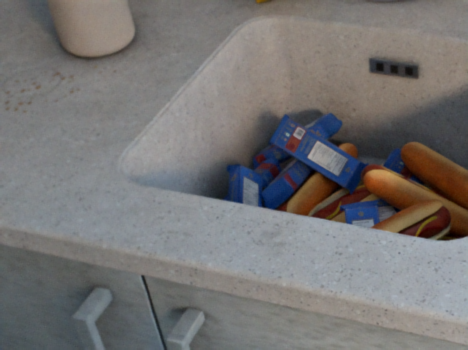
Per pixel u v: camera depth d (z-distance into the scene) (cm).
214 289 71.9
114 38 93.4
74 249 74.2
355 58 100.3
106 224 74.4
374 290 67.6
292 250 71.3
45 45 97.0
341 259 70.3
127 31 94.6
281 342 77.1
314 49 101.2
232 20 99.7
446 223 85.5
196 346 81.6
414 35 96.2
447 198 92.6
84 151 82.2
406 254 70.5
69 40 92.8
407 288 67.7
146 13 101.7
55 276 81.3
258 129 106.1
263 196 96.6
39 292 83.8
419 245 71.2
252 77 102.6
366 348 74.0
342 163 97.2
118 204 76.3
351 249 71.1
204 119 93.9
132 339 84.2
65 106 87.9
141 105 87.6
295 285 68.6
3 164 81.1
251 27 99.8
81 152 82.1
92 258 74.3
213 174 97.4
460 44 95.2
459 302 66.4
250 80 102.4
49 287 82.8
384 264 69.7
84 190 77.9
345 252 70.9
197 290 76.0
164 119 86.8
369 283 68.2
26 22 101.0
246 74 101.4
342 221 96.1
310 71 103.2
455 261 69.7
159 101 87.9
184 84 90.1
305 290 68.4
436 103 100.5
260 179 97.7
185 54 94.6
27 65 94.0
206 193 96.5
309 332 75.0
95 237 73.2
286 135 98.8
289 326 75.3
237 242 72.2
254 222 74.0
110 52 94.2
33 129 85.1
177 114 88.9
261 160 104.6
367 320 68.4
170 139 88.3
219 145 97.8
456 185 90.9
